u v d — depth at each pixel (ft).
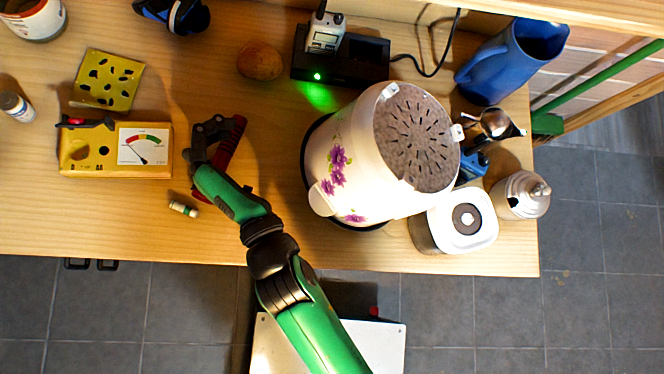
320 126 2.366
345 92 2.787
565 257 6.025
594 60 3.456
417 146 2.069
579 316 5.888
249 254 1.998
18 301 4.772
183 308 5.053
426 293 5.585
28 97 2.446
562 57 3.433
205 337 5.032
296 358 4.221
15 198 2.332
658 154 6.644
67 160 2.277
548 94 4.121
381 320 4.852
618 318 5.982
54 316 4.804
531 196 2.488
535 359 5.661
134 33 2.626
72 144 2.327
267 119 2.663
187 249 2.434
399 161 1.982
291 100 2.714
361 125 1.970
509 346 5.635
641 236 6.304
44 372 4.681
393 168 1.952
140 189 2.454
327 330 1.957
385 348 4.386
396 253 2.636
